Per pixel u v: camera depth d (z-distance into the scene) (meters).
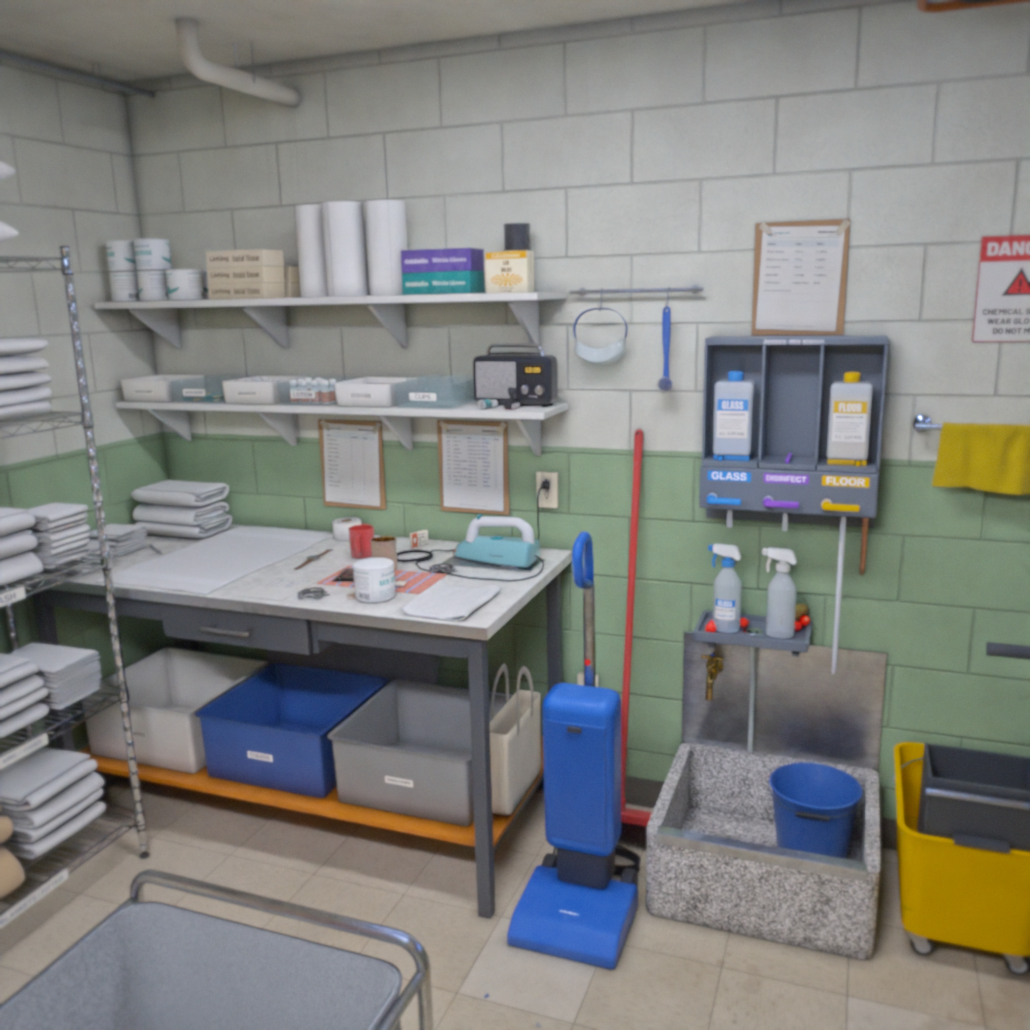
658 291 2.677
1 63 2.747
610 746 2.413
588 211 2.737
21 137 2.826
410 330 3.027
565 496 2.969
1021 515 2.514
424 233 2.933
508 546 2.811
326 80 2.932
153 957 1.510
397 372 3.078
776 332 2.623
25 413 2.452
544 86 2.699
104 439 3.211
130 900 1.510
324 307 3.119
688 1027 2.181
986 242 2.394
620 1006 2.250
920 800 2.414
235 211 3.155
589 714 2.398
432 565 2.808
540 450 2.951
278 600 2.573
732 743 2.954
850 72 2.417
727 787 2.961
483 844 2.521
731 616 2.717
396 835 2.984
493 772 2.625
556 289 2.824
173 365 3.393
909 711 2.740
